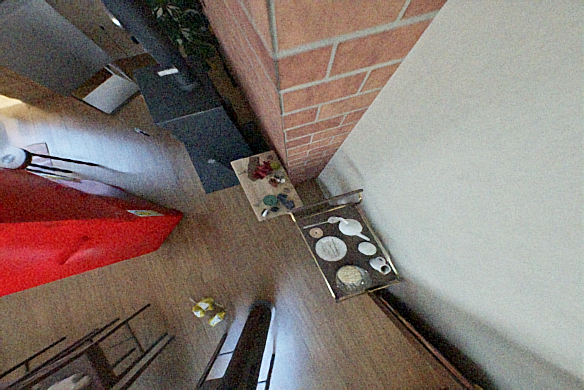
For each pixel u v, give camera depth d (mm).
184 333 1383
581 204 212
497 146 260
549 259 269
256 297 1426
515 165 251
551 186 228
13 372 1344
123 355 1299
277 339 1371
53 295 1439
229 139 1048
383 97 413
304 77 294
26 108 1748
